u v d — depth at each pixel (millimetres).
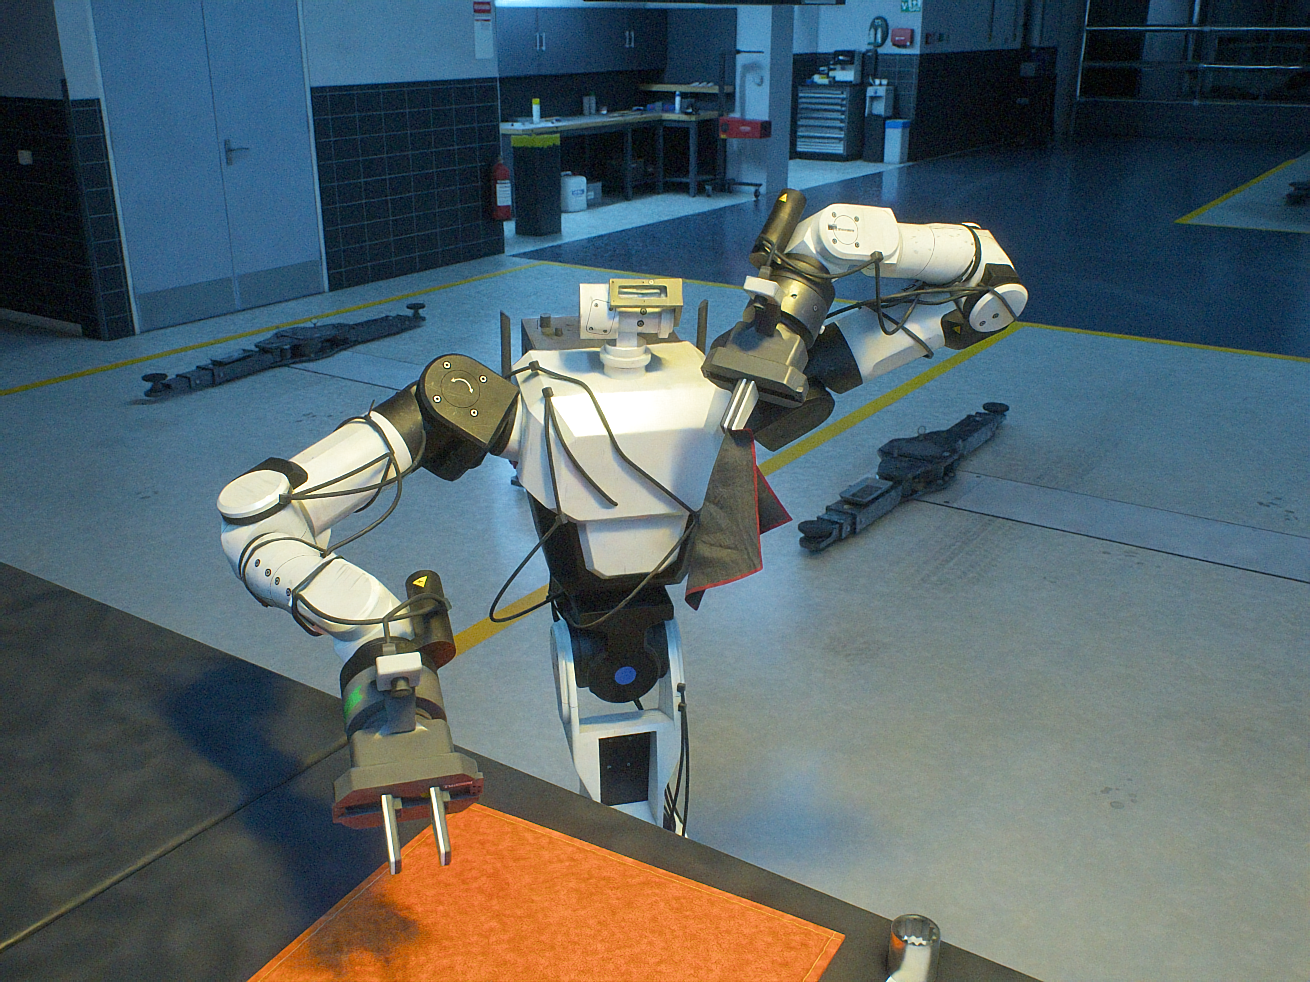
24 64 7200
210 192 7963
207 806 1384
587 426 1489
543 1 12590
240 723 1547
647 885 1250
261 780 1431
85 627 1792
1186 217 12246
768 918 1204
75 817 1365
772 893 1245
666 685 1782
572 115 13292
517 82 12472
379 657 1042
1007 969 1146
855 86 16772
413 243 9518
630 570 1605
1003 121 19685
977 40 18140
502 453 1553
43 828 1346
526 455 1520
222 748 1494
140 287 7684
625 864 1281
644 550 1595
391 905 1222
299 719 1555
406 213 9396
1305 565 4440
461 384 1494
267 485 1342
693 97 13923
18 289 7936
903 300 1550
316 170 8626
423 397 1472
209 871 1278
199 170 7865
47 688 1628
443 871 1271
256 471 1373
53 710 1576
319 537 1426
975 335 1591
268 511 1324
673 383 1530
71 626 1795
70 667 1681
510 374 1544
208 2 7684
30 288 7856
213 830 1343
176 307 7922
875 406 6274
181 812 1373
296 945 1170
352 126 8798
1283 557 4506
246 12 7921
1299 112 19413
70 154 7210
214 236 8053
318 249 8784
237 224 8181
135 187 7523
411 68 9160
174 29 7530
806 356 1407
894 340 1588
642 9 13494
